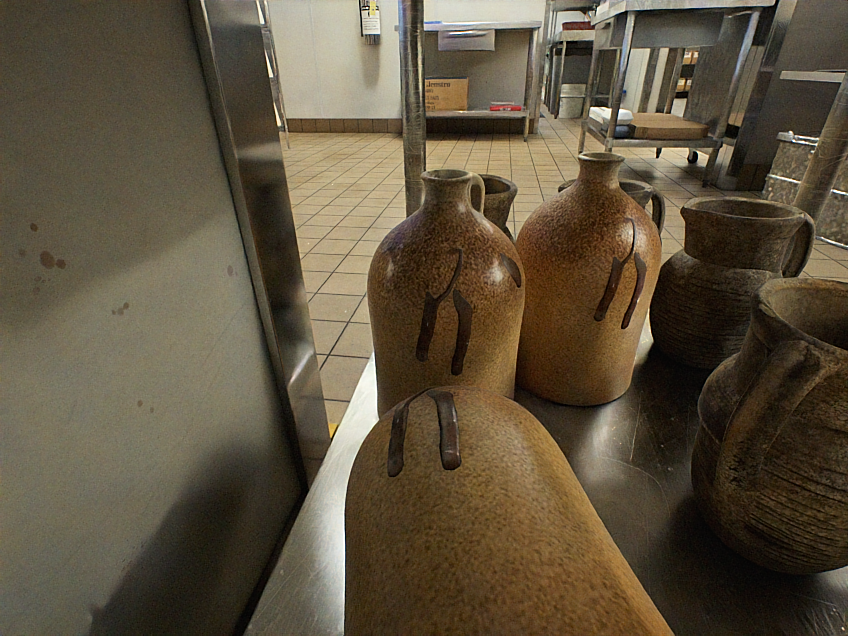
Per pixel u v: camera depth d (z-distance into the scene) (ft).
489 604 0.574
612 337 1.620
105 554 0.886
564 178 8.747
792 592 1.142
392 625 0.615
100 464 0.862
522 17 12.863
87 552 0.844
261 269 1.339
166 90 0.972
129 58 0.871
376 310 1.413
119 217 0.871
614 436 1.626
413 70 2.265
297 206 7.262
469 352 1.356
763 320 1.006
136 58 0.888
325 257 5.307
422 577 0.644
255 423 1.443
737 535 1.158
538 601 0.571
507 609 0.564
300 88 14.753
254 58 1.229
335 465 1.525
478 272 1.284
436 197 1.331
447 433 0.880
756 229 1.596
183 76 1.021
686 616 1.096
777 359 0.922
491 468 0.796
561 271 1.535
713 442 1.151
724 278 1.706
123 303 0.893
